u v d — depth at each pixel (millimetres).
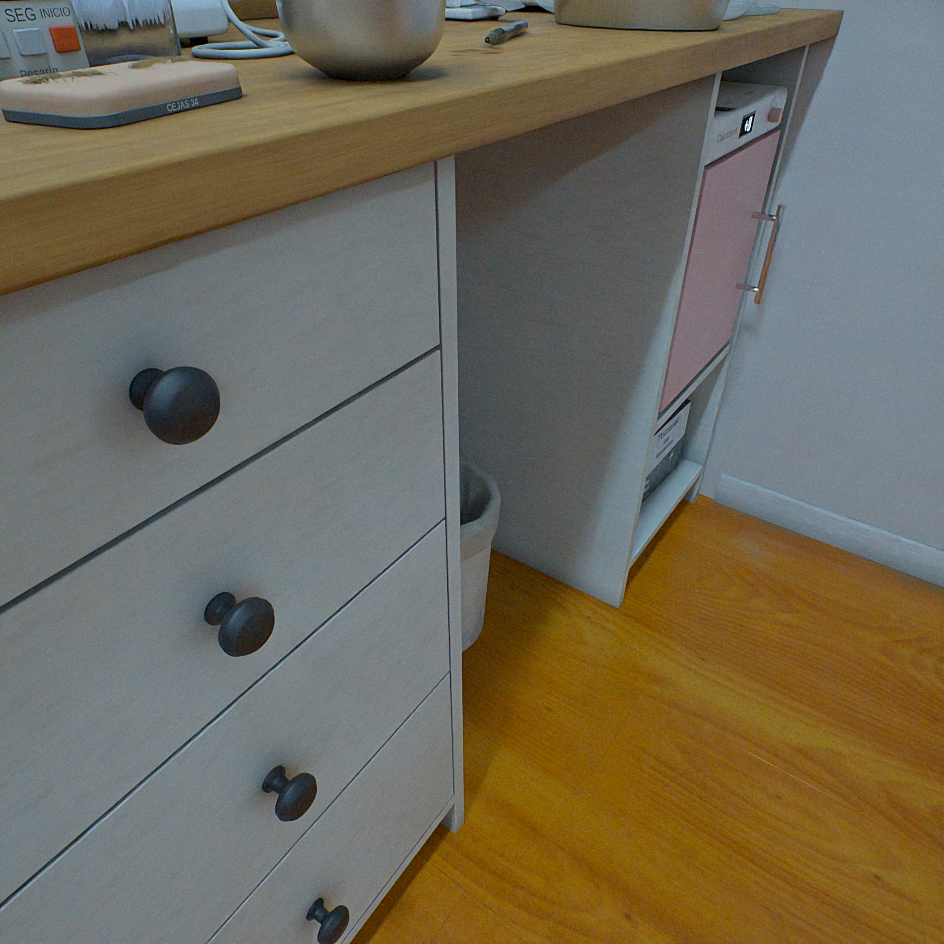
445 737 746
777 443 1308
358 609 513
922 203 998
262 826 508
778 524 1383
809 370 1207
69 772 345
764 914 822
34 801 333
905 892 842
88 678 334
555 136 855
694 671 1101
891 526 1259
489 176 935
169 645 370
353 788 608
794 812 920
